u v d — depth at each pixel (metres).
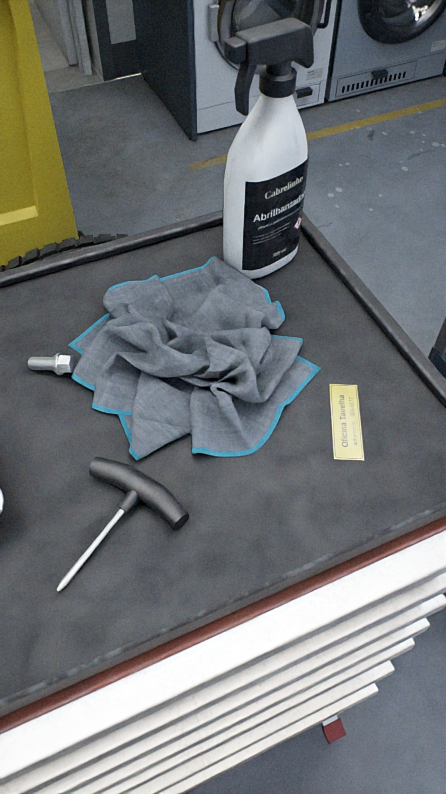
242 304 0.691
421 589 0.662
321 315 0.730
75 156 2.601
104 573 0.548
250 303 0.737
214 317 0.714
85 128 2.724
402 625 0.719
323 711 1.035
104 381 0.656
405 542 0.604
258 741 0.909
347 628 0.638
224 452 0.618
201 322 0.712
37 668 0.502
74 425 0.639
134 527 0.573
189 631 0.543
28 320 0.724
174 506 0.563
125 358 0.644
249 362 0.625
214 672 0.539
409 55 2.825
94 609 0.529
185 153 2.616
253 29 0.571
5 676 0.498
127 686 0.532
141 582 0.543
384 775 1.304
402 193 2.461
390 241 2.293
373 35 2.640
